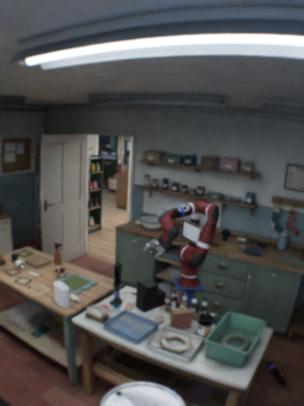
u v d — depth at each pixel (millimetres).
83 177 5188
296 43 653
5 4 678
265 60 1231
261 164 3799
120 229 4181
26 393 2324
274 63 1257
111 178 10818
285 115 3542
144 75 1973
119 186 8675
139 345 2006
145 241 4030
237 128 3875
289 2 597
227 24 674
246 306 3487
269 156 3731
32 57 973
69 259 5212
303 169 3536
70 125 5231
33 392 2354
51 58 1042
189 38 778
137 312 2411
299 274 3118
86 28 918
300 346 3152
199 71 1693
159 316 2375
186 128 4220
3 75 1889
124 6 756
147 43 845
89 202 6584
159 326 2241
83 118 5067
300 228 3666
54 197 4753
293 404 2286
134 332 2143
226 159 3837
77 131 5172
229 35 652
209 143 4095
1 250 4426
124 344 2024
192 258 2588
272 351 3108
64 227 5011
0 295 3904
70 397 2375
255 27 634
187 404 2095
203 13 729
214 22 696
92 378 2405
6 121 4789
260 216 3908
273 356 3020
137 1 717
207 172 4176
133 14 822
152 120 4453
